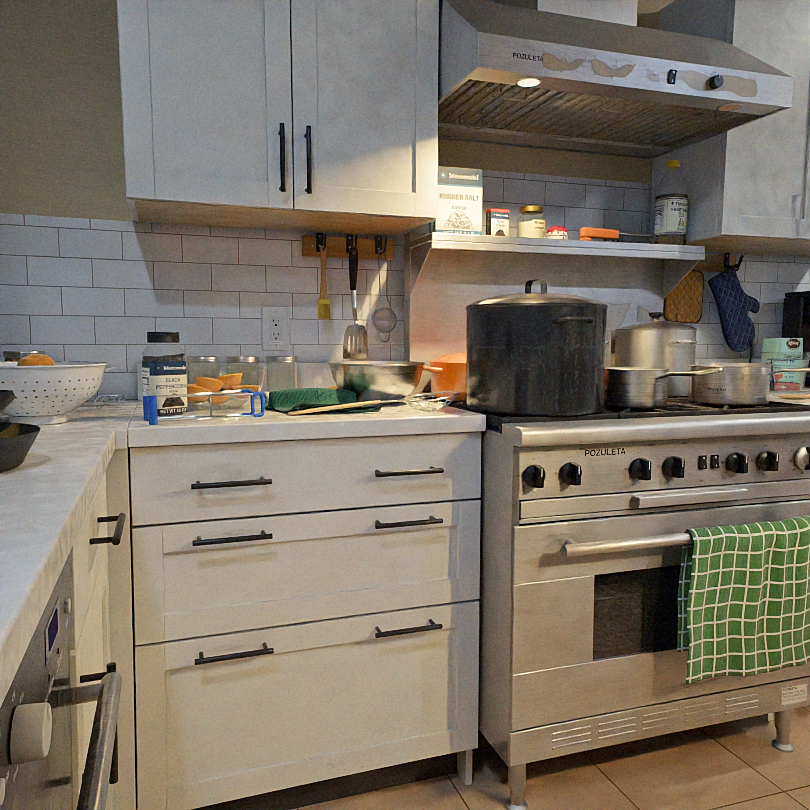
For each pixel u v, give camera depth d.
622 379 1.750
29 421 1.378
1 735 0.489
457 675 1.647
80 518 0.774
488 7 1.809
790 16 2.157
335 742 1.569
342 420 1.483
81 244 1.867
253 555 1.472
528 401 1.562
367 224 1.927
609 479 1.572
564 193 2.322
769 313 2.646
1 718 0.489
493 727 1.613
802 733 1.972
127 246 1.904
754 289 2.614
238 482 1.400
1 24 1.771
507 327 1.567
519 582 1.510
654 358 2.088
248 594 1.476
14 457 0.909
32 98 1.805
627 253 2.102
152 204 1.661
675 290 2.415
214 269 1.981
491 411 1.609
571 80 1.681
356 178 1.766
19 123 1.800
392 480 1.551
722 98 1.820
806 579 1.676
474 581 1.640
